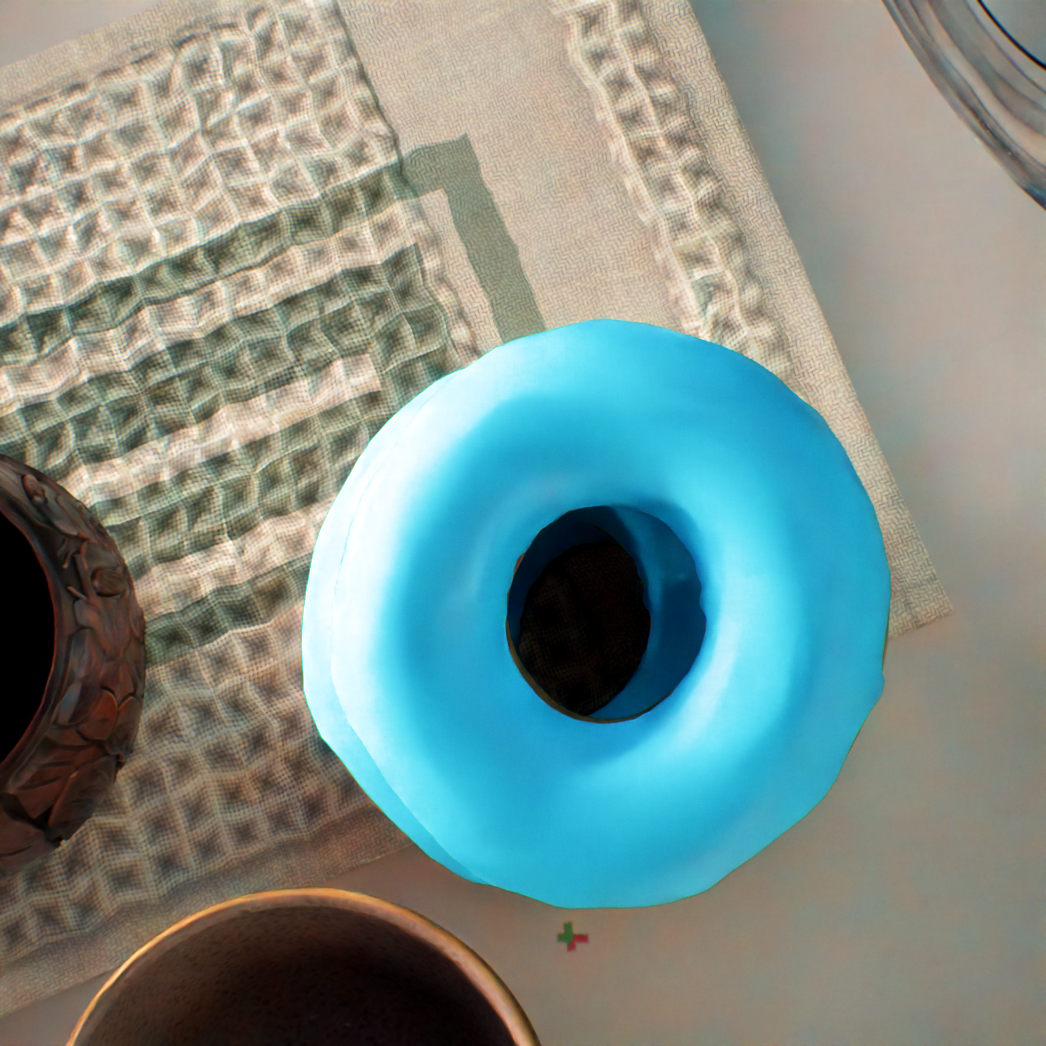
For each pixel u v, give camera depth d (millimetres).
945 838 571
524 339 486
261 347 598
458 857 483
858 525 475
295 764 577
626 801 474
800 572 470
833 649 470
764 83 608
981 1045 561
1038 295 595
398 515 478
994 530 584
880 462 585
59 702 522
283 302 600
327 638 514
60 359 599
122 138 610
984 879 568
